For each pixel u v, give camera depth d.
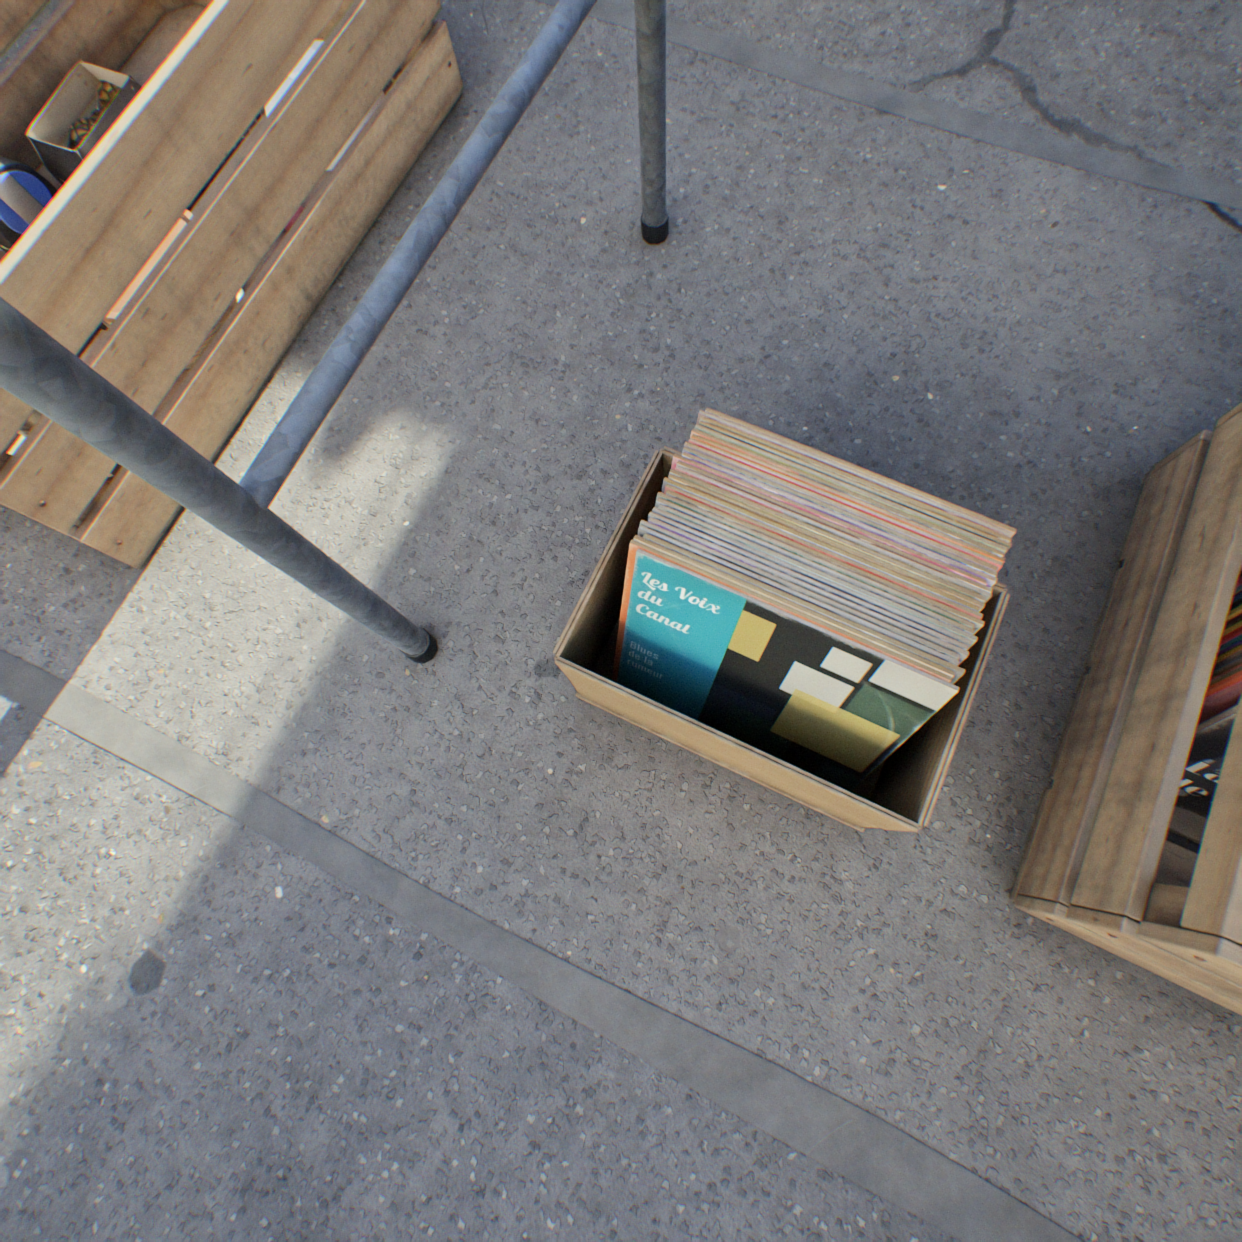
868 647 0.382
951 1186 0.461
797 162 0.692
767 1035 0.490
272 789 0.556
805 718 0.461
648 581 0.420
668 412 0.625
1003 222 0.660
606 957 0.510
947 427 0.607
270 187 0.572
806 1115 0.476
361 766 0.557
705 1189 0.468
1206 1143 0.460
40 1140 0.499
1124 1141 0.463
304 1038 0.506
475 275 0.677
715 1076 0.485
